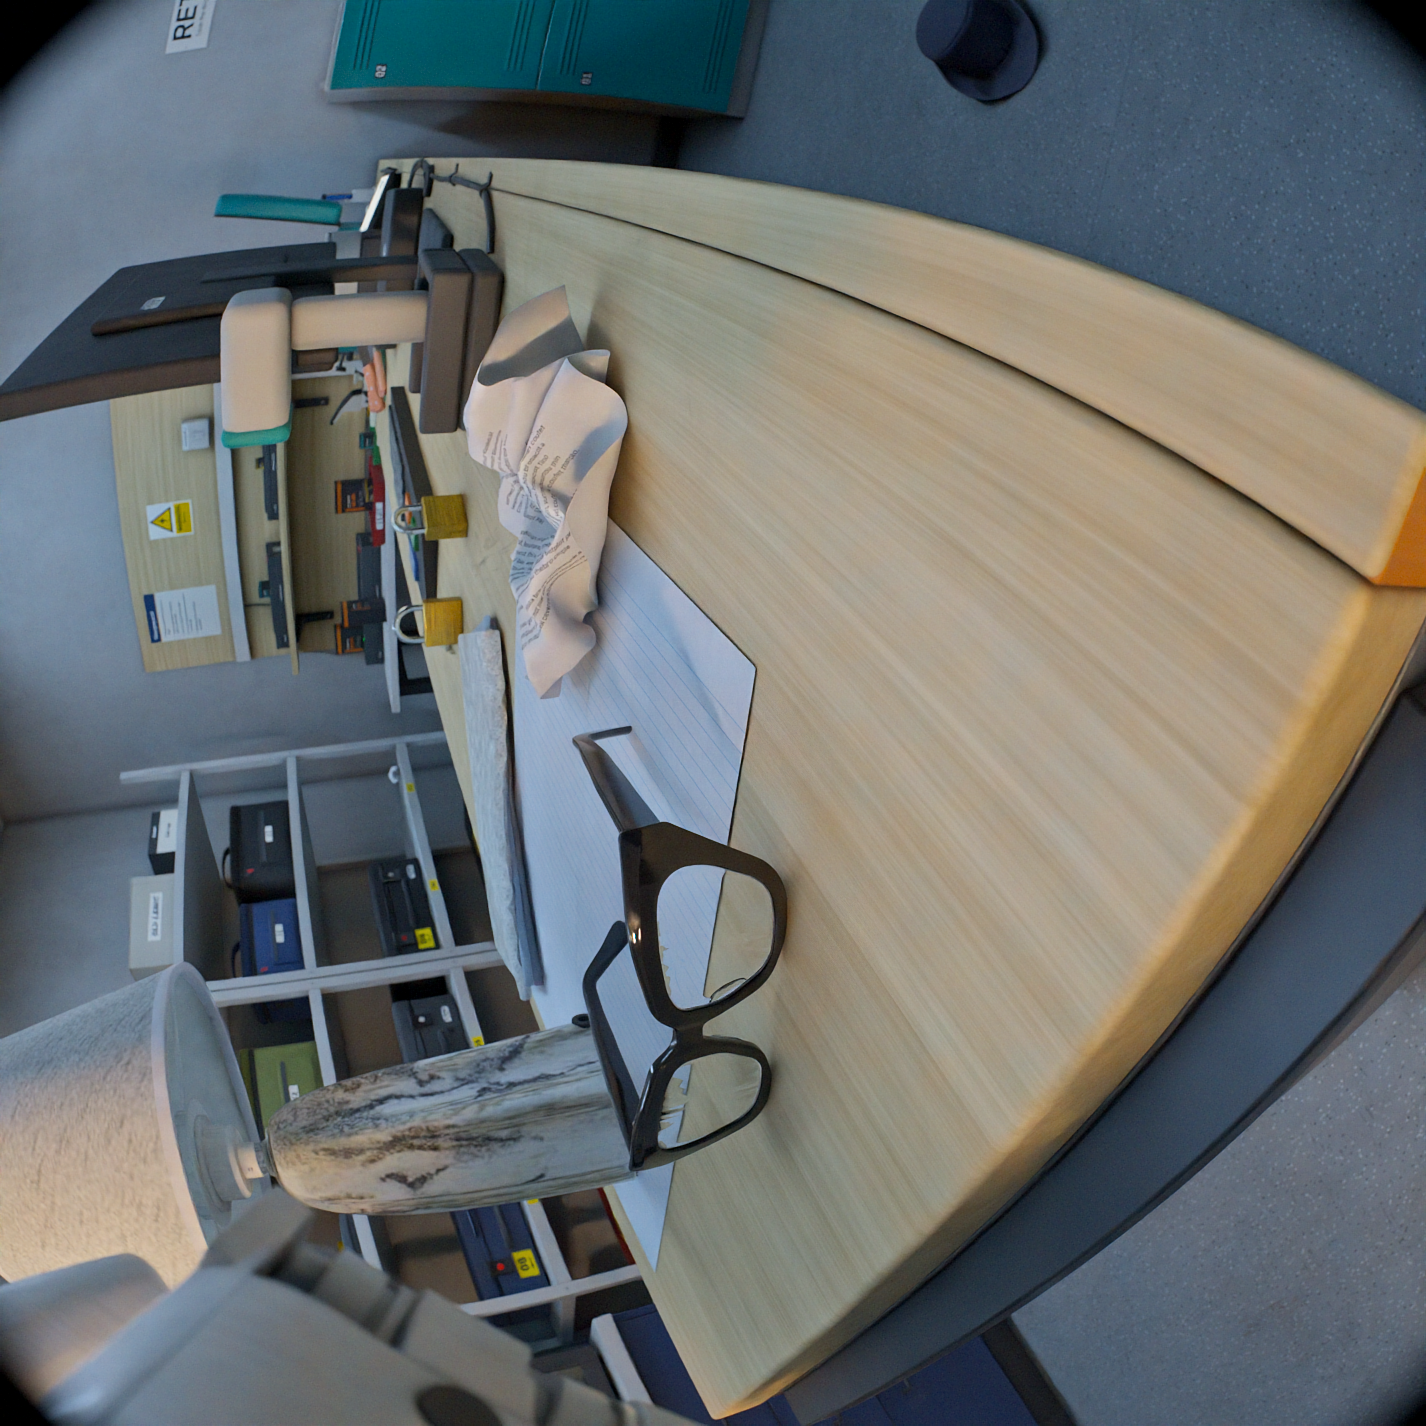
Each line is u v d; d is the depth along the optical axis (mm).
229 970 2401
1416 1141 747
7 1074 295
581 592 385
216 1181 359
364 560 2528
